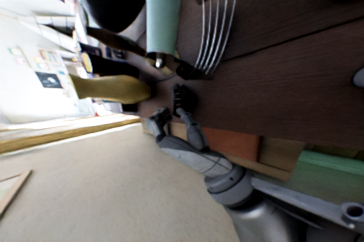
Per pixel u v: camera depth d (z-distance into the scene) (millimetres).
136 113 457
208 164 105
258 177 429
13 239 266
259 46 125
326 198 328
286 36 109
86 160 639
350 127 101
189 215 300
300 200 64
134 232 267
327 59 97
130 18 211
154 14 73
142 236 258
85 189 415
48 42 2873
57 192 408
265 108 141
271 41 118
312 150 581
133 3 187
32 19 2286
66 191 410
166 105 290
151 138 975
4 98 2499
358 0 80
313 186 373
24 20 2238
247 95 150
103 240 255
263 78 132
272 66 123
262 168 421
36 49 2740
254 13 119
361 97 92
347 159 495
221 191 97
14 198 391
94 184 439
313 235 60
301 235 66
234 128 179
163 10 71
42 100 2954
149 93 301
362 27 82
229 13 134
